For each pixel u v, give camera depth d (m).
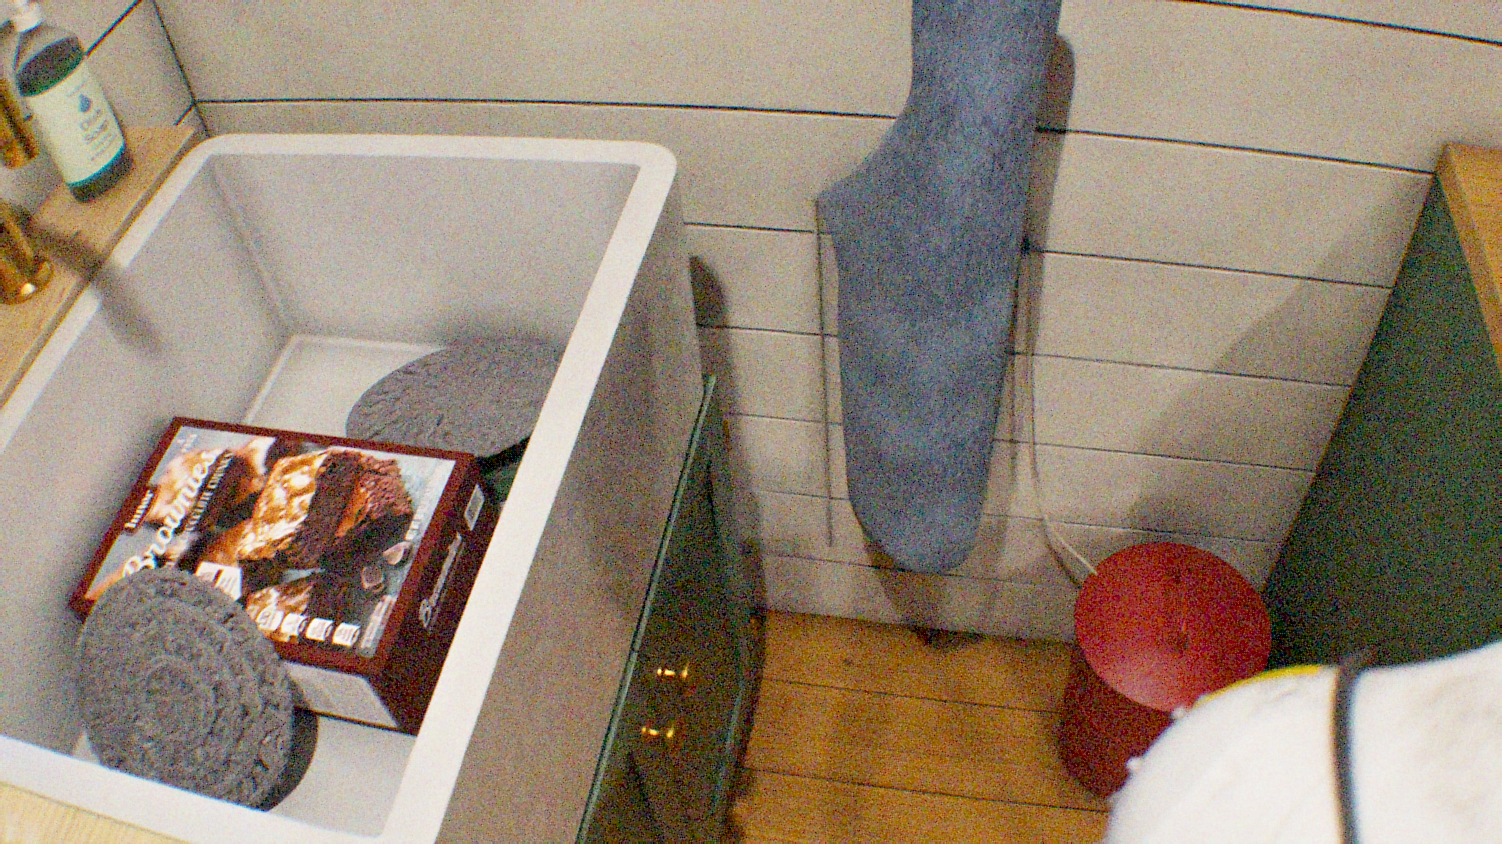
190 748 0.817
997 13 0.828
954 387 1.066
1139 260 1.099
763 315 1.249
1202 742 0.294
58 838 0.581
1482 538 0.789
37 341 0.840
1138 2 0.894
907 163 0.955
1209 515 1.353
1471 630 0.787
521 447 1.002
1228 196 1.016
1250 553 1.393
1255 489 1.303
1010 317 1.016
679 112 1.070
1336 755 0.264
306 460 0.922
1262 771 0.275
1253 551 1.389
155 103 1.095
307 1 1.041
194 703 0.820
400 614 0.823
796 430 1.381
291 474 0.914
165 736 0.820
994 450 1.340
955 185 0.935
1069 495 1.375
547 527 0.708
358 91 1.115
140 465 0.941
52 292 0.872
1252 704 0.294
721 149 1.094
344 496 0.896
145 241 0.919
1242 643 1.251
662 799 1.077
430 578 0.857
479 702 0.627
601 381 0.784
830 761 1.539
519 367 1.056
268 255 1.079
